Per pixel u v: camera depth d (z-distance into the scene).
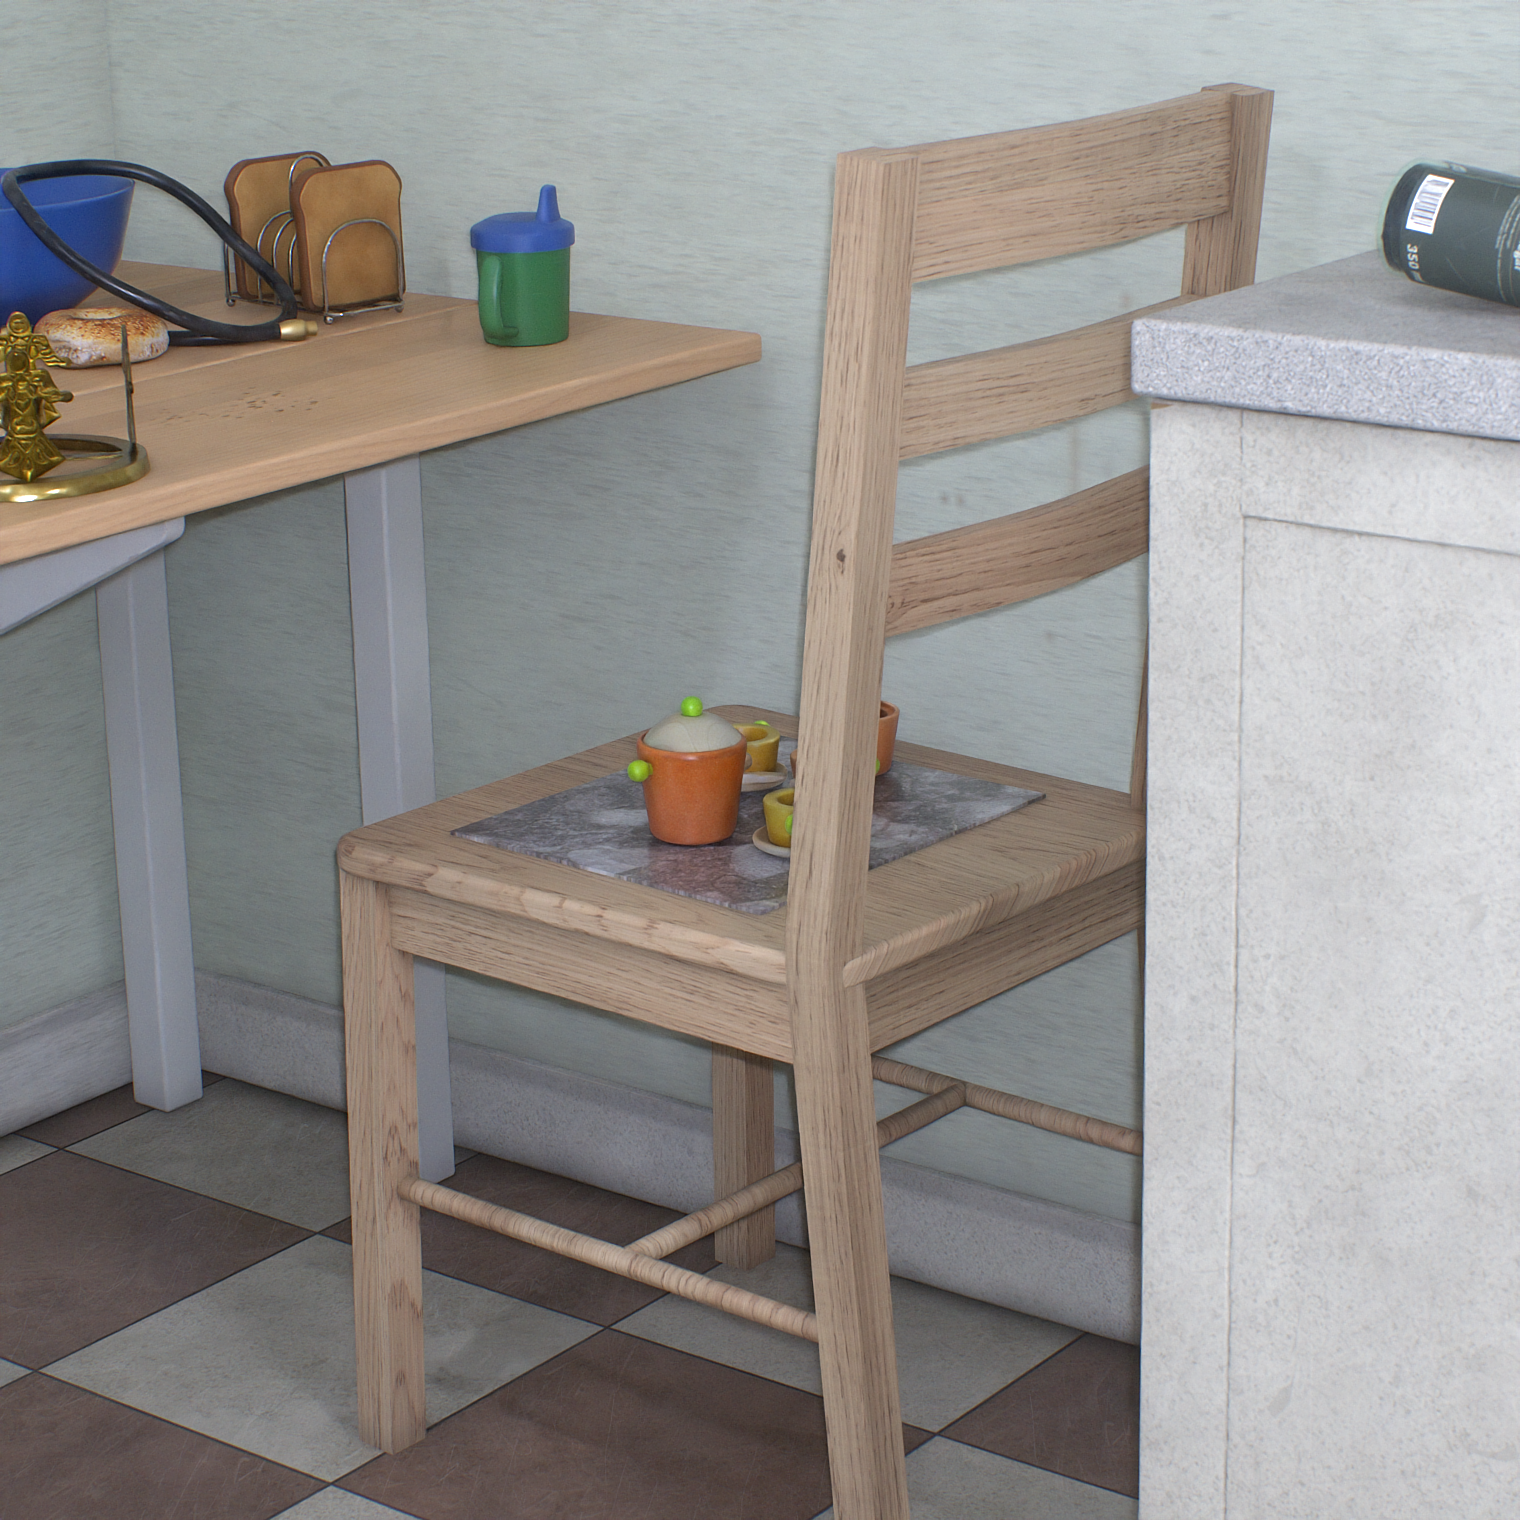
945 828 2.475
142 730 3.122
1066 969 2.712
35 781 3.161
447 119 2.878
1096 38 2.500
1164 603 1.882
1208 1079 1.939
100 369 2.622
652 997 2.345
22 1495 2.555
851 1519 2.329
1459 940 1.828
